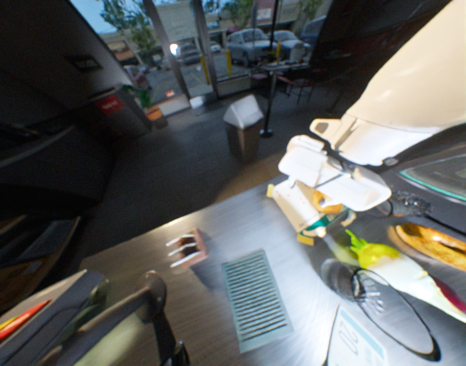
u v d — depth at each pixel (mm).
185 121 2587
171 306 232
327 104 2303
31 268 916
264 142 1791
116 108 1816
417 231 222
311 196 340
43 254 963
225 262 277
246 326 198
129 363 192
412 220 256
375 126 99
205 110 2761
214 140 1990
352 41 2555
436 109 77
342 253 245
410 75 78
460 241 229
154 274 271
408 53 80
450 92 73
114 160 2105
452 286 198
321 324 186
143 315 222
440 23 74
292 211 324
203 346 190
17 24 1291
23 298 847
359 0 2252
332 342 173
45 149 1112
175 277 267
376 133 100
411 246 229
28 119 1383
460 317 144
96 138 2186
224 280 252
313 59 2903
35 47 1375
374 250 194
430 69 73
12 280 862
